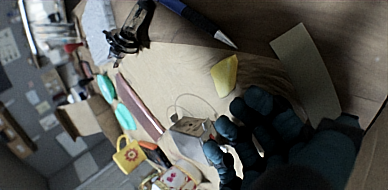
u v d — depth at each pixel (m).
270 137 0.078
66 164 1.757
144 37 0.149
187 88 0.143
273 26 0.072
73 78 1.675
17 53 0.853
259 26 0.077
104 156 2.109
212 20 0.093
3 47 0.668
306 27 0.060
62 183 1.452
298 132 0.058
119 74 0.236
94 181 1.659
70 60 1.215
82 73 1.367
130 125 0.325
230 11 0.082
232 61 0.089
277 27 0.070
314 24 0.057
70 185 1.474
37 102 1.235
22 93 1.018
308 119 0.082
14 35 0.757
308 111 0.079
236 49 0.093
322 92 0.068
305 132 0.056
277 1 0.063
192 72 0.128
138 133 0.358
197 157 0.140
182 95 0.153
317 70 0.066
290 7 0.060
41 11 0.959
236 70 0.099
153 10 0.121
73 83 1.695
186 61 0.126
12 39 0.747
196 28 0.104
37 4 0.875
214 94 0.124
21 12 0.673
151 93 0.196
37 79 1.183
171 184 0.191
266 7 0.068
